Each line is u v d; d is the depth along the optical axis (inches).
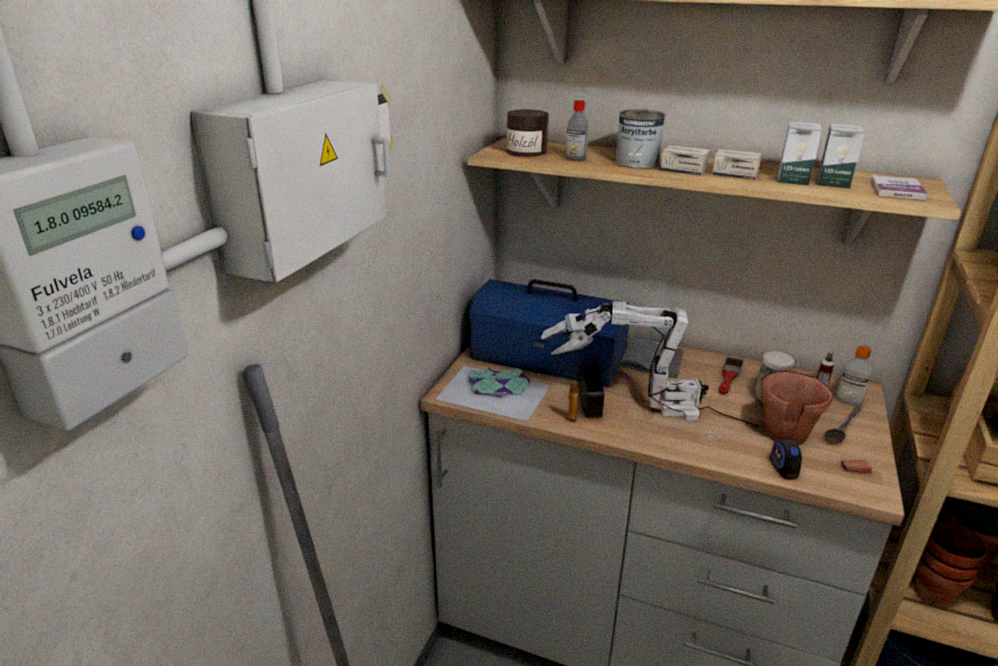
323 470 51.67
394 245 55.53
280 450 42.68
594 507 64.53
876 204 52.92
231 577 43.63
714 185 56.73
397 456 63.41
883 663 70.15
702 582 61.52
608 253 73.04
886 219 61.72
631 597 68.00
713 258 69.11
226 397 40.08
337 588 57.20
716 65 61.21
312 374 47.95
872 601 64.26
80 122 28.57
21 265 24.76
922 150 58.33
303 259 38.57
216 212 36.05
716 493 58.77
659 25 61.46
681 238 69.40
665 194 68.01
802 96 59.82
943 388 66.51
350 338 51.81
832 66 58.01
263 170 34.17
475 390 65.99
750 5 58.22
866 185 56.86
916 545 57.25
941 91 56.00
